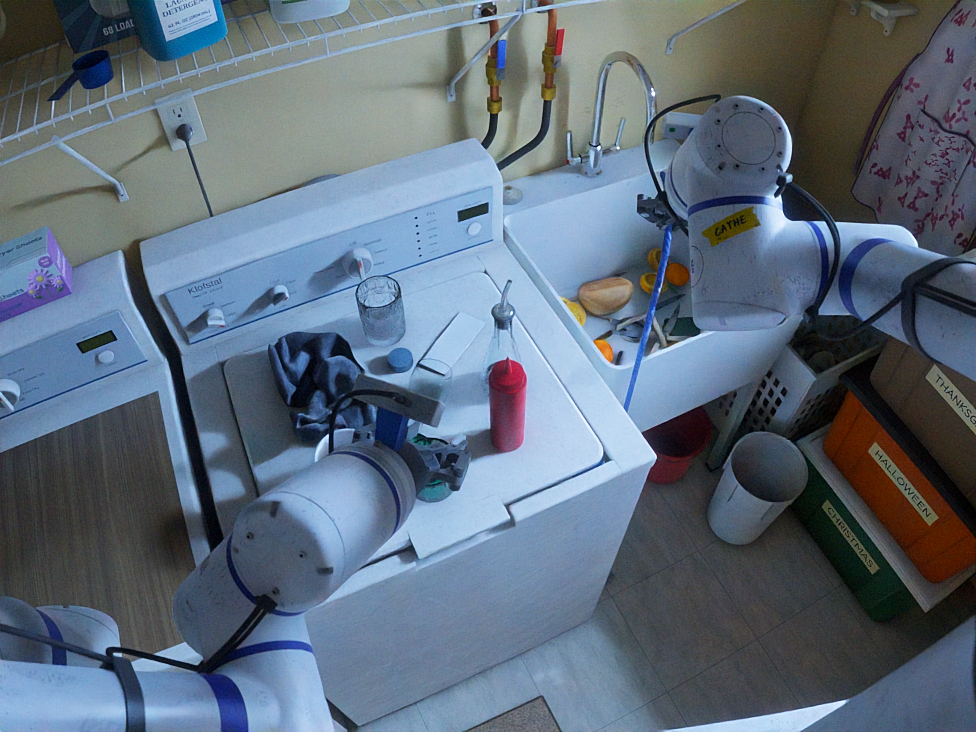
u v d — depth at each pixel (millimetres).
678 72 1584
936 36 1335
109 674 428
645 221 1760
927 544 1498
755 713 1658
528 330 1256
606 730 1648
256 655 538
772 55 1668
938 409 1345
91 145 1092
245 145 1246
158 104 820
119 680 427
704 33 1521
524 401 998
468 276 1326
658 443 2168
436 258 1338
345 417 1094
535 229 1608
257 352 1214
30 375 1081
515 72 1394
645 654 1767
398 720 1667
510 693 1711
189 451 1131
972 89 1304
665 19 1444
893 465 1524
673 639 1790
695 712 1668
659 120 1683
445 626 1277
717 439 1995
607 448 1104
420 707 1688
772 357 1598
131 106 1078
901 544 1595
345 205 1199
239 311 1210
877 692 332
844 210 1901
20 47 903
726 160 633
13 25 872
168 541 1000
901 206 1656
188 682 472
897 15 1380
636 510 2030
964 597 1816
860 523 1670
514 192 1577
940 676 264
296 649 562
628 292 1725
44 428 1127
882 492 1600
